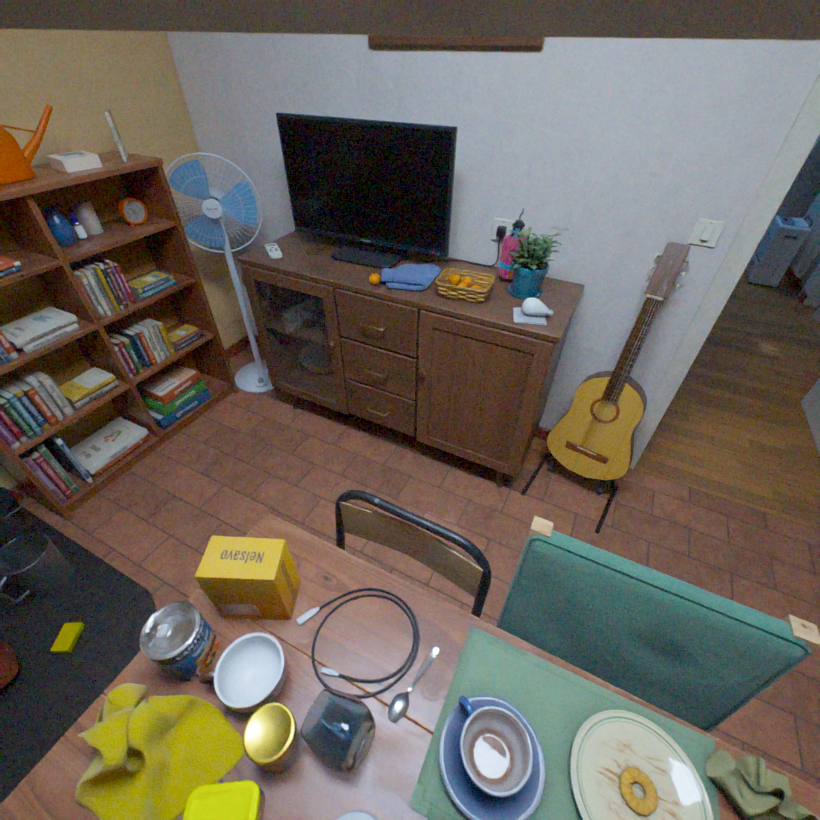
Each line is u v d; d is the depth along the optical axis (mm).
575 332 1779
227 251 2027
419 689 699
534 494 1929
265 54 1682
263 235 2255
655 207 1395
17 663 1326
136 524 1787
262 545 720
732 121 1195
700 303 1502
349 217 1713
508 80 1374
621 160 1363
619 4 96
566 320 1411
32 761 1197
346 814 534
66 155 1503
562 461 1866
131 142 1833
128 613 1507
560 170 1456
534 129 1420
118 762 566
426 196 1534
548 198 1525
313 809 589
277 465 2043
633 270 1537
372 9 104
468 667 720
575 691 696
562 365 1899
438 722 663
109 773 589
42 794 597
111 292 1698
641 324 1501
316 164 1632
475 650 740
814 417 2262
